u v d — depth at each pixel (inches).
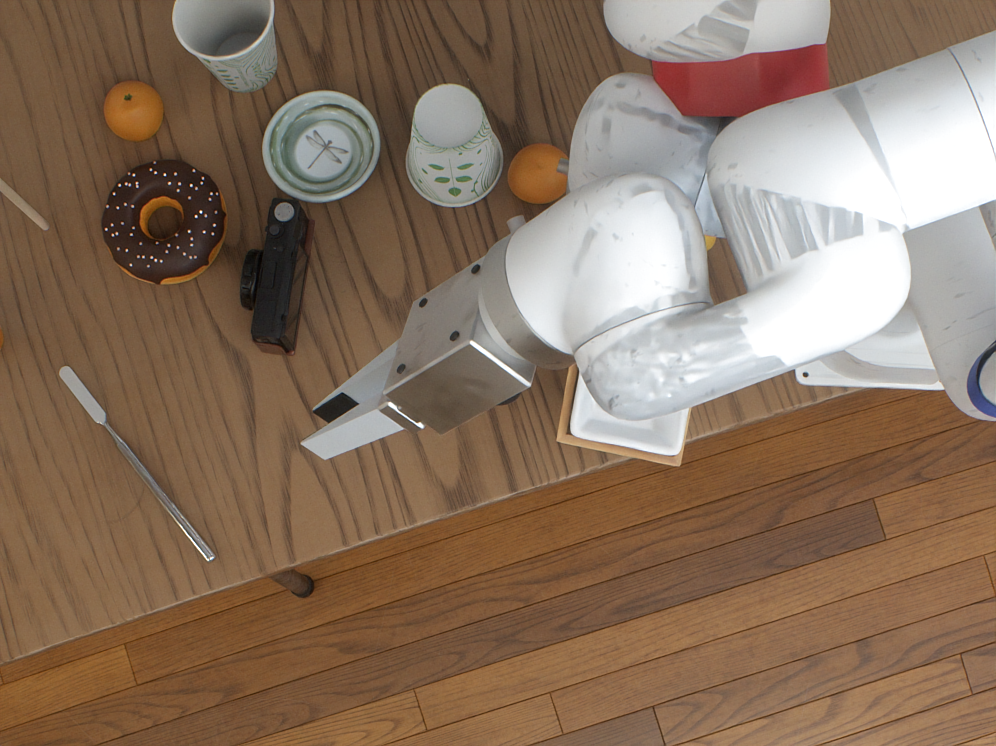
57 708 78.47
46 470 48.53
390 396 33.77
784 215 28.15
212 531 48.73
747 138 28.46
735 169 28.58
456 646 78.89
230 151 48.36
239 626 78.58
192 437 48.62
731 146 28.67
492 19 48.44
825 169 27.87
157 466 48.62
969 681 79.61
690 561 79.06
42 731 78.48
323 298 48.59
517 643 78.97
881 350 46.10
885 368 46.43
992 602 79.51
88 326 48.42
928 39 48.81
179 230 47.16
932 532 79.33
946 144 27.42
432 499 48.88
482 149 45.49
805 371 48.85
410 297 48.66
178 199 47.03
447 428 34.42
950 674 79.57
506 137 48.57
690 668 79.22
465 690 78.97
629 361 29.34
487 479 48.90
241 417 48.64
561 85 48.56
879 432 79.10
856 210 28.05
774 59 31.66
